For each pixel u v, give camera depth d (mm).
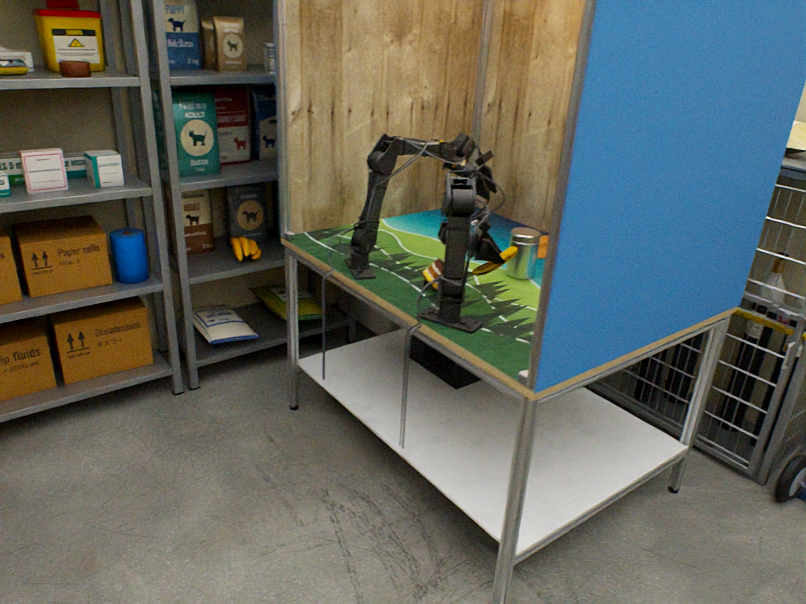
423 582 2057
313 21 2328
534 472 2221
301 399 2962
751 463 2564
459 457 2274
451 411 2530
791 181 2624
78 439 2617
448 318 1913
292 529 2233
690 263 1856
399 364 2840
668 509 2423
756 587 2109
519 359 1760
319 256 2389
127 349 2815
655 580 2113
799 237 2645
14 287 2459
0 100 2529
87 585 1981
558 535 2009
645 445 2395
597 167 1426
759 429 2756
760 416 2748
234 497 2361
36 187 2385
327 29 2371
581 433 2442
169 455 2556
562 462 2278
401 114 2708
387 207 2842
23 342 2557
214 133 2713
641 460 2312
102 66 2469
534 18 2599
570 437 2416
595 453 2335
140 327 2811
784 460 2667
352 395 2597
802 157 2365
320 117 2484
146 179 2922
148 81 2392
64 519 2221
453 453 2292
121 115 2763
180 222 2660
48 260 2507
